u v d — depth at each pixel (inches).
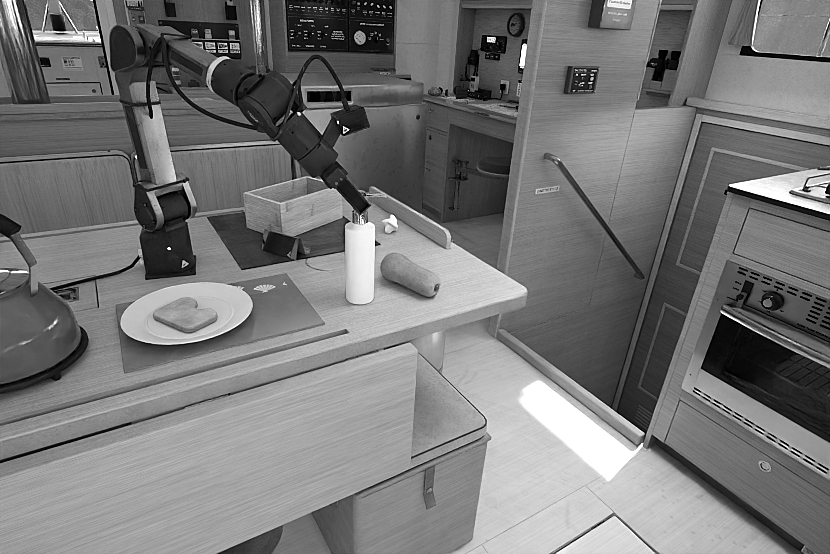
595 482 61.03
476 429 45.05
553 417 71.03
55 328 26.96
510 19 126.40
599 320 104.27
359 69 137.28
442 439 43.64
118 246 43.01
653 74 95.16
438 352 74.42
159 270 38.54
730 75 91.49
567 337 100.56
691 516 57.33
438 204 138.71
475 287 39.76
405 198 102.94
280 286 37.74
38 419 24.57
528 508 57.18
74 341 28.34
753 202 49.41
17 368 25.62
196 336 30.87
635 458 64.88
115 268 39.34
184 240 38.48
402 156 98.17
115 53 31.52
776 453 52.19
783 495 52.40
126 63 31.44
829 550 49.58
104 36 114.10
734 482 56.76
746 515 57.82
